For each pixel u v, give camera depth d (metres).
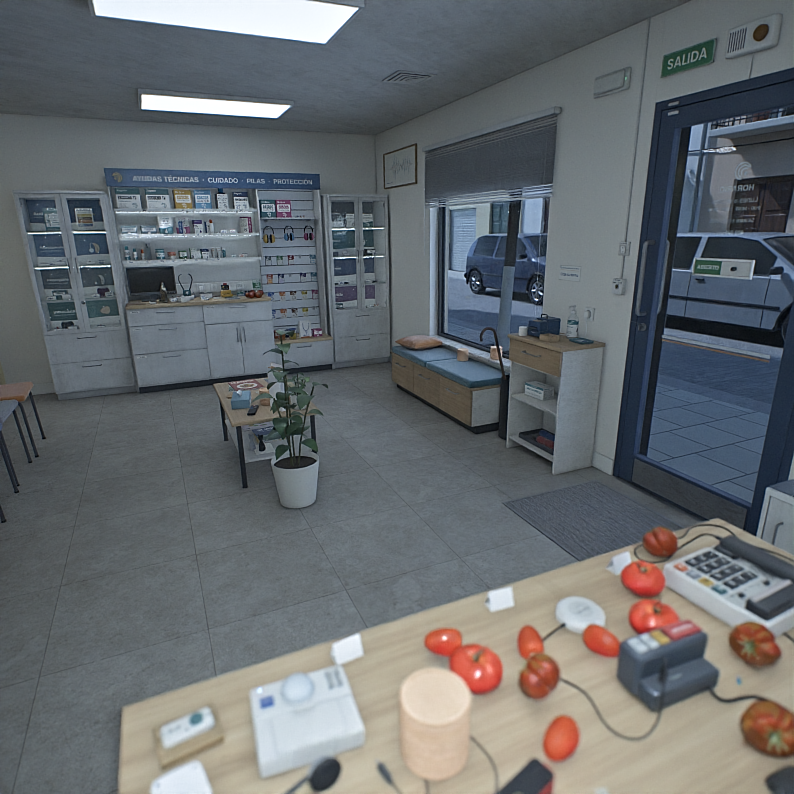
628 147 3.120
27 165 5.073
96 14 2.636
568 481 3.510
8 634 2.235
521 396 3.884
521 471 3.664
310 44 3.212
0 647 2.165
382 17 2.821
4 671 2.045
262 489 3.462
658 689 0.841
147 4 2.529
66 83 3.962
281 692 0.838
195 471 3.738
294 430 3.177
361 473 3.670
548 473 3.629
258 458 3.497
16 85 3.995
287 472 3.108
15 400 3.770
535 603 1.098
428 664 0.948
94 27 2.900
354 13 2.665
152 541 2.895
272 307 6.317
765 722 0.763
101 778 1.637
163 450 4.109
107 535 2.959
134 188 5.289
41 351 5.522
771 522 2.104
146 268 5.530
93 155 5.258
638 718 0.838
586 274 3.554
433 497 3.326
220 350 5.721
